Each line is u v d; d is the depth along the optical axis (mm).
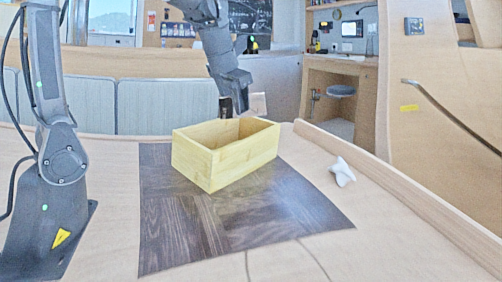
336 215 257
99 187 321
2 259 209
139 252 210
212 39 414
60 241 211
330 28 2457
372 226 253
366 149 1326
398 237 248
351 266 215
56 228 210
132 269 198
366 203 281
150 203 291
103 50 1173
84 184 249
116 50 1186
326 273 206
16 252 210
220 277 195
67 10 2759
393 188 298
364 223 254
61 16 276
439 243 254
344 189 303
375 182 319
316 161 392
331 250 223
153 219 256
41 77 237
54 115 237
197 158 359
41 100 232
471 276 237
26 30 2623
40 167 202
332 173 343
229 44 420
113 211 268
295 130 566
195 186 344
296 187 315
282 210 267
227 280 193
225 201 297
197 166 355
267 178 354
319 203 275
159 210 275
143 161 429
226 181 343
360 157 346
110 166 397
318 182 324
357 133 1423
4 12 1462
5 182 298
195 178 354
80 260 205
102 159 421
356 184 313
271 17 2952
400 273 220
